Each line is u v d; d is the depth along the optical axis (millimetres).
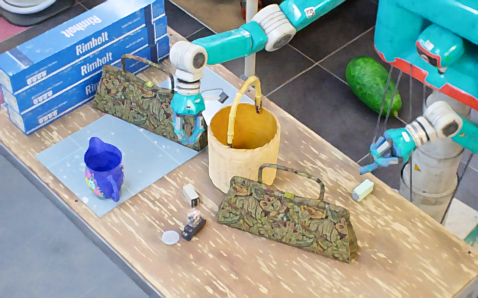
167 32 2845
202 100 2280
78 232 2290
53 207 2345
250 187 2225
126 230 2309
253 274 2221
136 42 2628
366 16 4183
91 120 2576
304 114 3741
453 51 2285
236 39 2312
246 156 2272
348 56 3992
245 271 2227
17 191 2380
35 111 2497
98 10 2551
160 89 2448
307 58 3979
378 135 3664
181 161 2468
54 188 2402
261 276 2218
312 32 4101
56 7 4160
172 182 2421
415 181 2753
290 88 3847
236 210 2276
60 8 4166
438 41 2296
